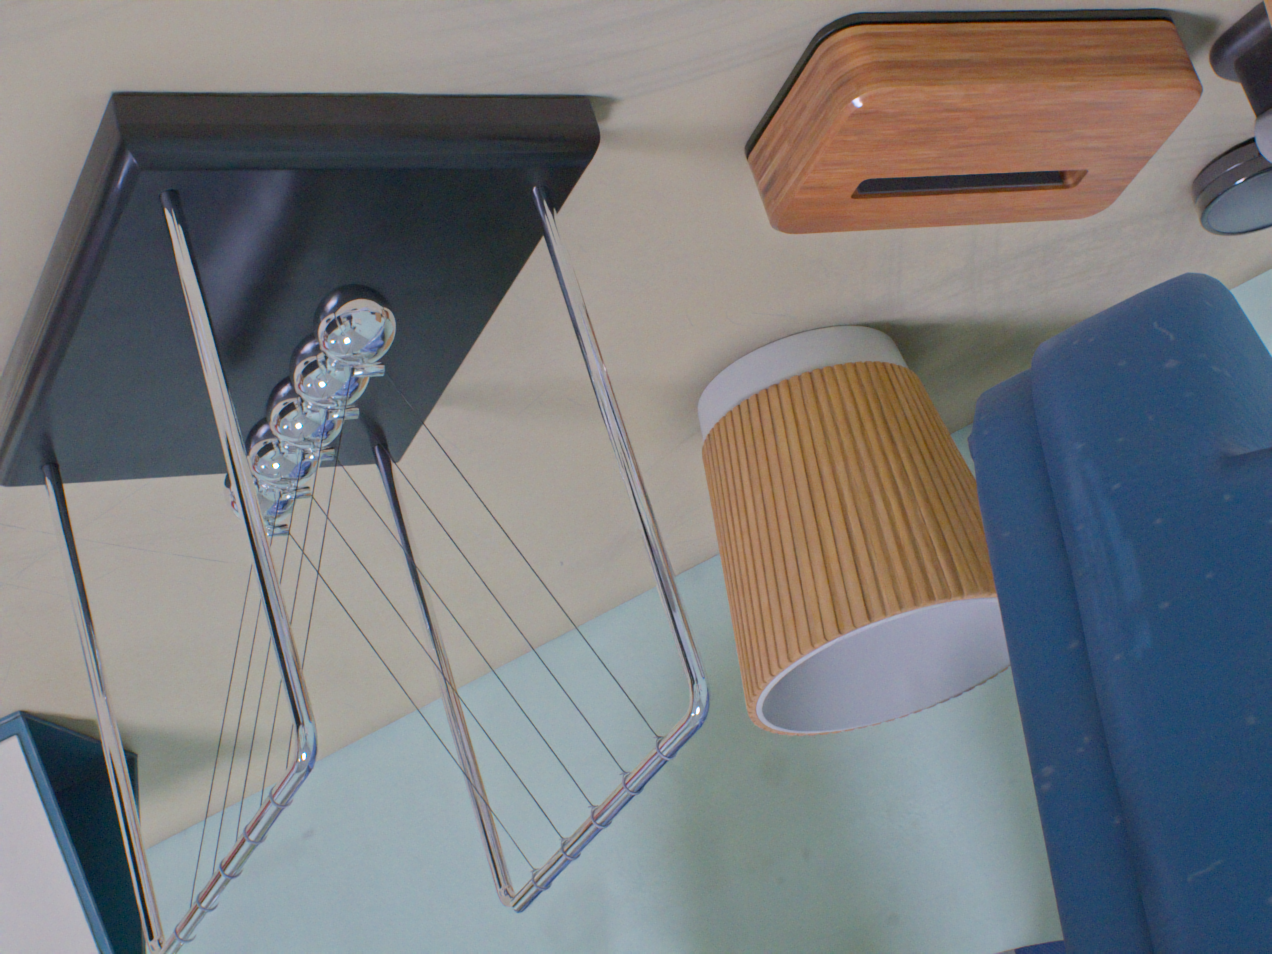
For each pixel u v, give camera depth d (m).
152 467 0.810
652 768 0.694
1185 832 0.089
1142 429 0.104
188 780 1.102
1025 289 0.920
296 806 1.130
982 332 0.941
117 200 0.683
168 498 0.877
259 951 1.122
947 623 0.932
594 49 0.718
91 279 0.710
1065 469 0.104
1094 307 0.949
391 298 0.762
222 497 0.887
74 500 0.859
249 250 0.718
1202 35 0.803
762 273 0.856
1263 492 0.098
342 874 1.110
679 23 0.719
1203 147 0.866
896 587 0.846
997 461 0.108
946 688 0.929
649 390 0.907
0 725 0.994
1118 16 0.774
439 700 1.106
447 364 0.806
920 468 0.873
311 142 0.691
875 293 0.891
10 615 0.920
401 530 0.827
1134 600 0.097
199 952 1.138
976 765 0.980
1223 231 0.895
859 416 0.882
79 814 1.054
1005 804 0.971
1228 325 0.111
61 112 0.675
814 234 0.843
